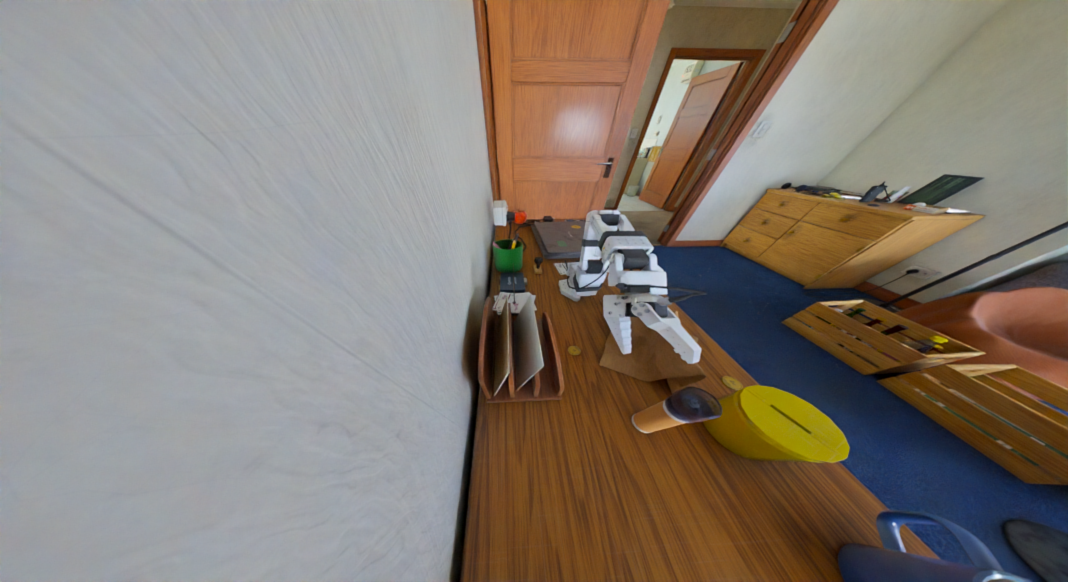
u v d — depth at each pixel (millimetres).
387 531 108
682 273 1954
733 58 2292
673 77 3536
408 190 149
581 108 1378
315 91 78
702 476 248
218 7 52
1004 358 958
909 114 1496
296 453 66
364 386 97
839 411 963
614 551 202
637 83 1287
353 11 101
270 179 62
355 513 88
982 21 1242
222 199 51
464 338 296
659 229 2908
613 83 1287
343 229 89
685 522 218
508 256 572
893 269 1586
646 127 2714
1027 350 933
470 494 235
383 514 106
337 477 80
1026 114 1161
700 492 236
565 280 567
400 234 135
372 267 106
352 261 93
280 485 61
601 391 331
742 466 255
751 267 2047
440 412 191
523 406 312
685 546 205
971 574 145
